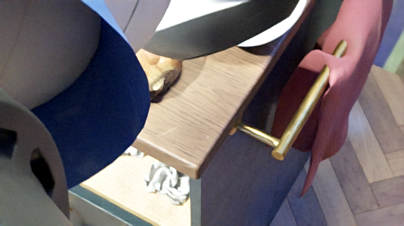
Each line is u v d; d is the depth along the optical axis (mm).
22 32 135
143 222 1058
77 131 181
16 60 139
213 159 860
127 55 156
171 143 763
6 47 132
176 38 412
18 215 79
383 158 1786
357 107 1872
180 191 1070
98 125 179
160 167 1075
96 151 178
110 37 165
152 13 204
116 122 175
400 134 1826
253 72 816
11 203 81
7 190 83
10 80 143
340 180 1750
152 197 1070
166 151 758
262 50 835
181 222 1048
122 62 165
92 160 178
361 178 1754
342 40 931
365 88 1907
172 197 1050
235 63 824
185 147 760
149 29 211
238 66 821
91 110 180
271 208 1539
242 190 1128
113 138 176
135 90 164
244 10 409
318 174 1759
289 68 1036
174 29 407
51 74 163
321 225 1683
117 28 127
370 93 1897
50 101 185
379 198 1723
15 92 153
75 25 155
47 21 143
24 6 132
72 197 1101
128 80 166
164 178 1075
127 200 1067
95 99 180
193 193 893
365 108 1870
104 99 178
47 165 109
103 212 1077
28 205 84
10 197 82
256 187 1238
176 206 1062
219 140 772
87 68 181
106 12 127
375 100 1885
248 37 422
